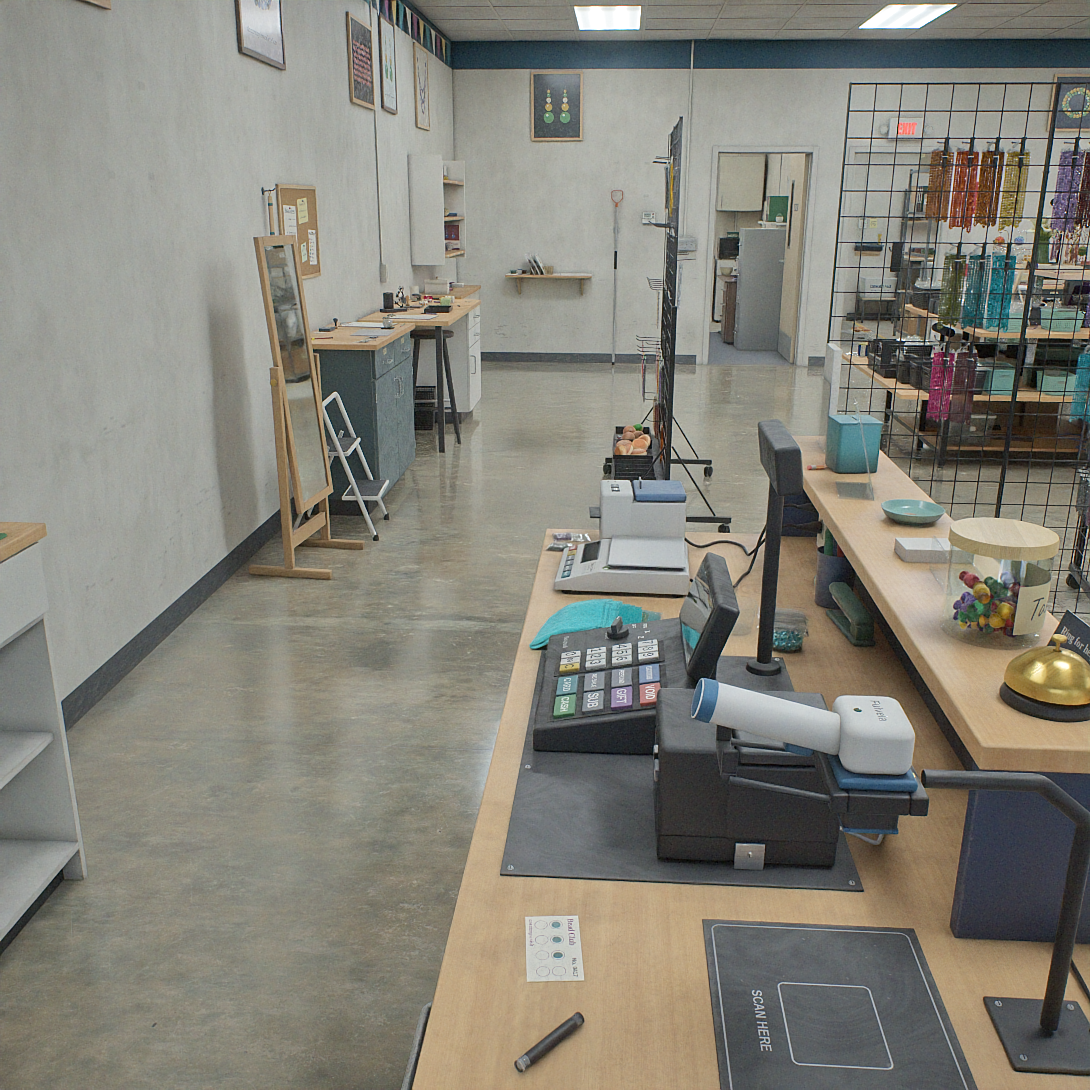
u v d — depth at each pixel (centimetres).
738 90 1003.6
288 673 368.3
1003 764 91.6
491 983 92.7
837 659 159.3
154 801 289.2
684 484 620.3
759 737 107.2
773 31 940.8
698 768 105.5
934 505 157.2
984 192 323.3
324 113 590.7
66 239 320.7
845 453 181.8
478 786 297.6
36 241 304.4
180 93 399.8
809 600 183.1
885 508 157.5
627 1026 87.9
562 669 144.5
